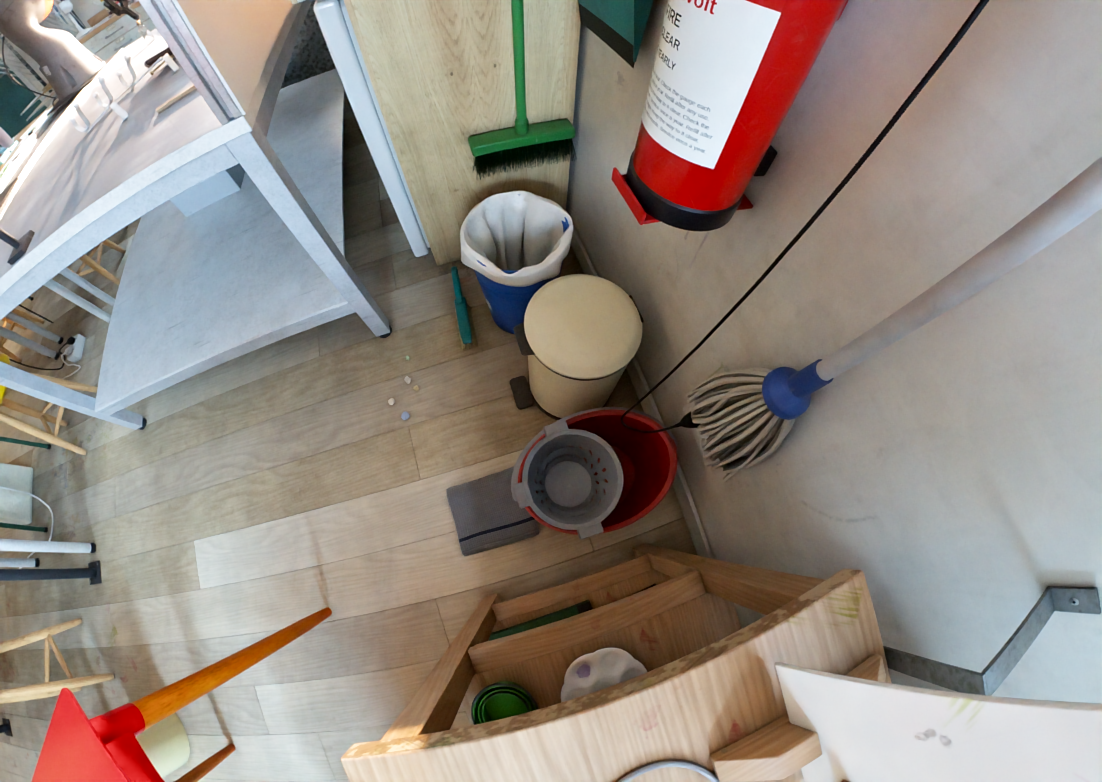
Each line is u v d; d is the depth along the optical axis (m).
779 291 0.440
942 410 0.252
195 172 0.441
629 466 1.015
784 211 0.382
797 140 0.318
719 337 0.617
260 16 0.432
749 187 0.422
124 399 0.846
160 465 0.995
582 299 0.739
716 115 0.266
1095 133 0.072
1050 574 0.148
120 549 0.887
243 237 1.014
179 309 0.928
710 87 0.246
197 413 1.060
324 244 0.719
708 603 0.503
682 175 0.341
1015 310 0.166
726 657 0.236
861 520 0.381
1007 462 0.191
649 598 0.508
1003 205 0.151
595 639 0.490
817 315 0.388
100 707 0.674
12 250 0.337
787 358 0.464
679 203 0.376
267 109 0.496
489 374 1.105
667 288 0.743
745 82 0.228
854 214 0.290
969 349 0.213
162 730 0.635
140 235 1.063
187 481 0.981
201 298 0.938
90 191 0.379
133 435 1.027
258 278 0.953
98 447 1.006
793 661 0.231
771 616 0.261
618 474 0.741
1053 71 0.079
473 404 1.075
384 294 1.199
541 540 0.956
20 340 0.926
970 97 0.139
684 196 0.364
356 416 1.062
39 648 0.701
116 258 1.339
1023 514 0.177
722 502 0.761
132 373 0.856
